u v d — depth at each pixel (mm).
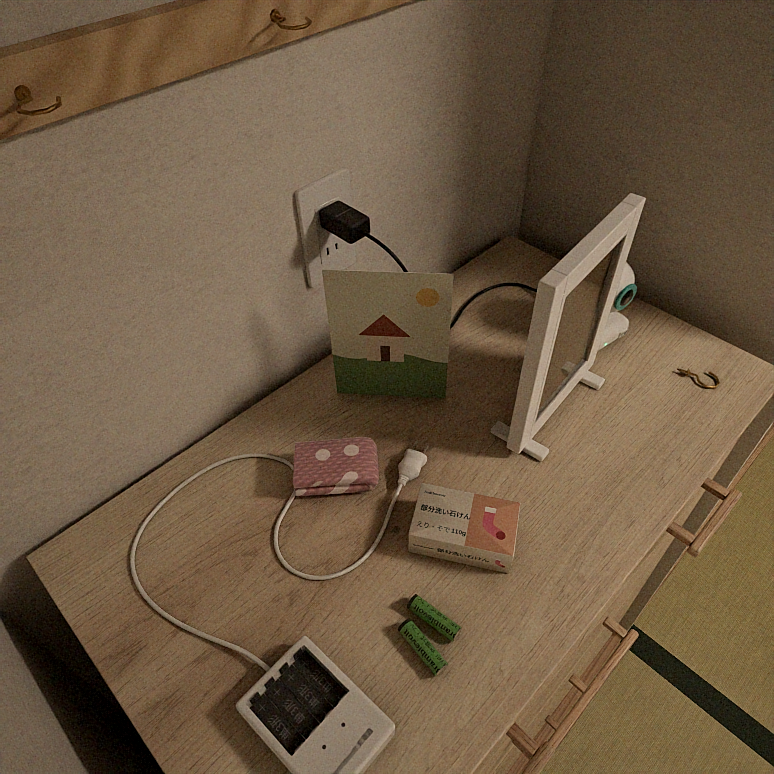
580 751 1278
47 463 572
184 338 611
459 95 715
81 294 508
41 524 605
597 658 1403
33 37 393
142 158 485
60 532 628
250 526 607
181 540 598
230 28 462
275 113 550
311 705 485
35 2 384
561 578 566
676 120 722
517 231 986
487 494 628
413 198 753
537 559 579
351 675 512
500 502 582
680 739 1290
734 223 738
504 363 753
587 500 621
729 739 1289
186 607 553
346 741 459
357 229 622
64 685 658
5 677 482
